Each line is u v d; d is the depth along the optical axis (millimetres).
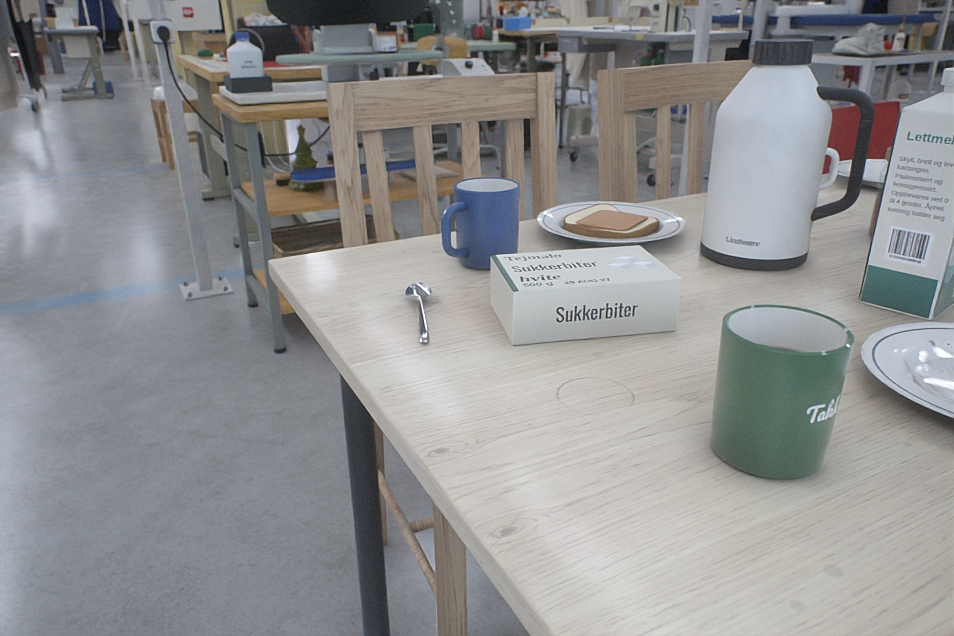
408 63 6019
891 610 381
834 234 986
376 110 1196
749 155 812
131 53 10990
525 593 394
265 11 4780
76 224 3765
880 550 422
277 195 2365
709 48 4232
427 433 539
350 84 1156
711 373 622
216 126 4098
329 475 1738
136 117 7353
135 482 1723
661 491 473
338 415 1992
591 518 449
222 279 2962
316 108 2120
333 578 1427
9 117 7371
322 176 2287
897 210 711
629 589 395
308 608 1357
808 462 476
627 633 367
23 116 7436
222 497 1666
